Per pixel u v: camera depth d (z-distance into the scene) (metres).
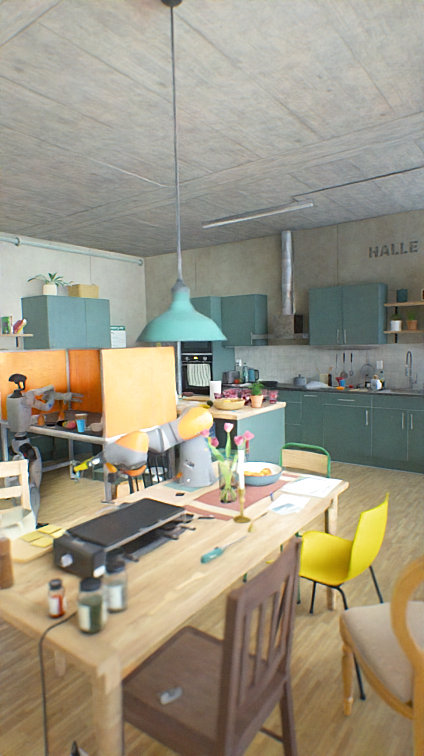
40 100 2.801
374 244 5.749
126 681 1.490
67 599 1.466
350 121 3.169
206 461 2.597
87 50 2.332
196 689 1.445
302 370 6.461
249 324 6.521
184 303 2.023
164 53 2.372
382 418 5.269
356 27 2.208
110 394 3.616
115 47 2.314
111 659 1.195
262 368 6.846
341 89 2.757
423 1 2.046
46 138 3.320
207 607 2.672
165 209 5.172
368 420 5.367
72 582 1.570
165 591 1.499
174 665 1.554
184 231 6.236
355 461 5.567
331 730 1.816
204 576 1.583
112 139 3.362
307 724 1.847
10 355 4.663
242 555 1.737
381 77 2.639
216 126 3.195
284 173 4.135
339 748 1.735
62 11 2.055
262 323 6.619
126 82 2.629
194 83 2.655
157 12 2.075
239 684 1.223
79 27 2.161
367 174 4.214
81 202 4.848
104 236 6.415
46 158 3.674
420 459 5.059
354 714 1.890
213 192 4.619
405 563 3.133
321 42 2.313
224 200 4.895
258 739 1.783
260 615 1.267
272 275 6.634
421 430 5.029
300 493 2.399
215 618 2.565
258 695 1.418
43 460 6.024
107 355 3.582
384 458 5.356
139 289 8.050
